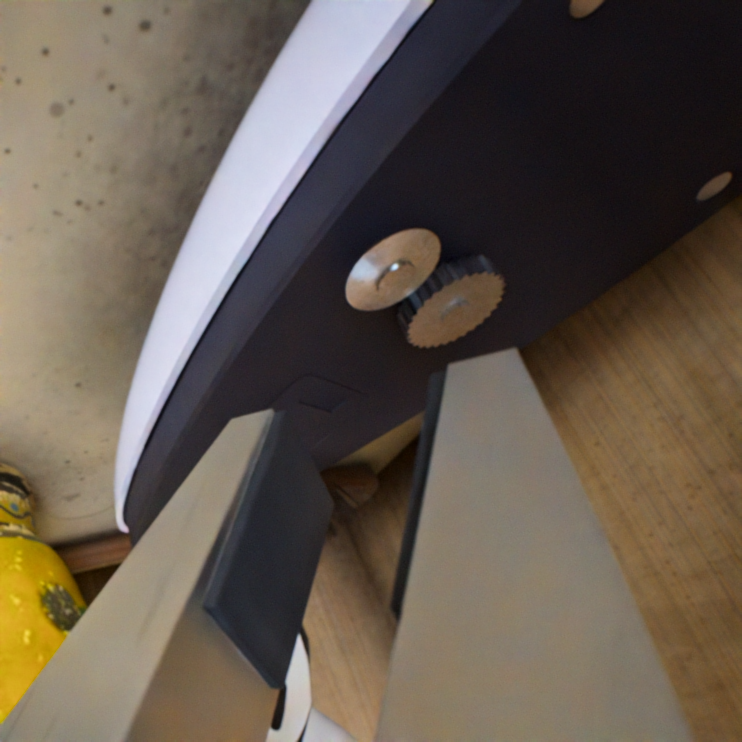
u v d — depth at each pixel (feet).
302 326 0.336
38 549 0.687
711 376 0.585
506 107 0.232
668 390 0.629
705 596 0.637
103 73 0.341
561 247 0.309
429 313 0.311
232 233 0.329
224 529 0.208
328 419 0.431
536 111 0.235
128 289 0.516
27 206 0.413
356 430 0.452
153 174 0.414
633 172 0.270
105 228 0.449
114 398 0.671
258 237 0.317
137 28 0.322
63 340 0.557
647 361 0.643
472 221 0.284
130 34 0.324
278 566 0.225
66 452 0.757
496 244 0.300
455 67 0.216
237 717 0.211
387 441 0.998
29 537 0.701
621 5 0.201
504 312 0.352
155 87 0.356
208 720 0.196
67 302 0.512
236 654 0.212
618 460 0.703
